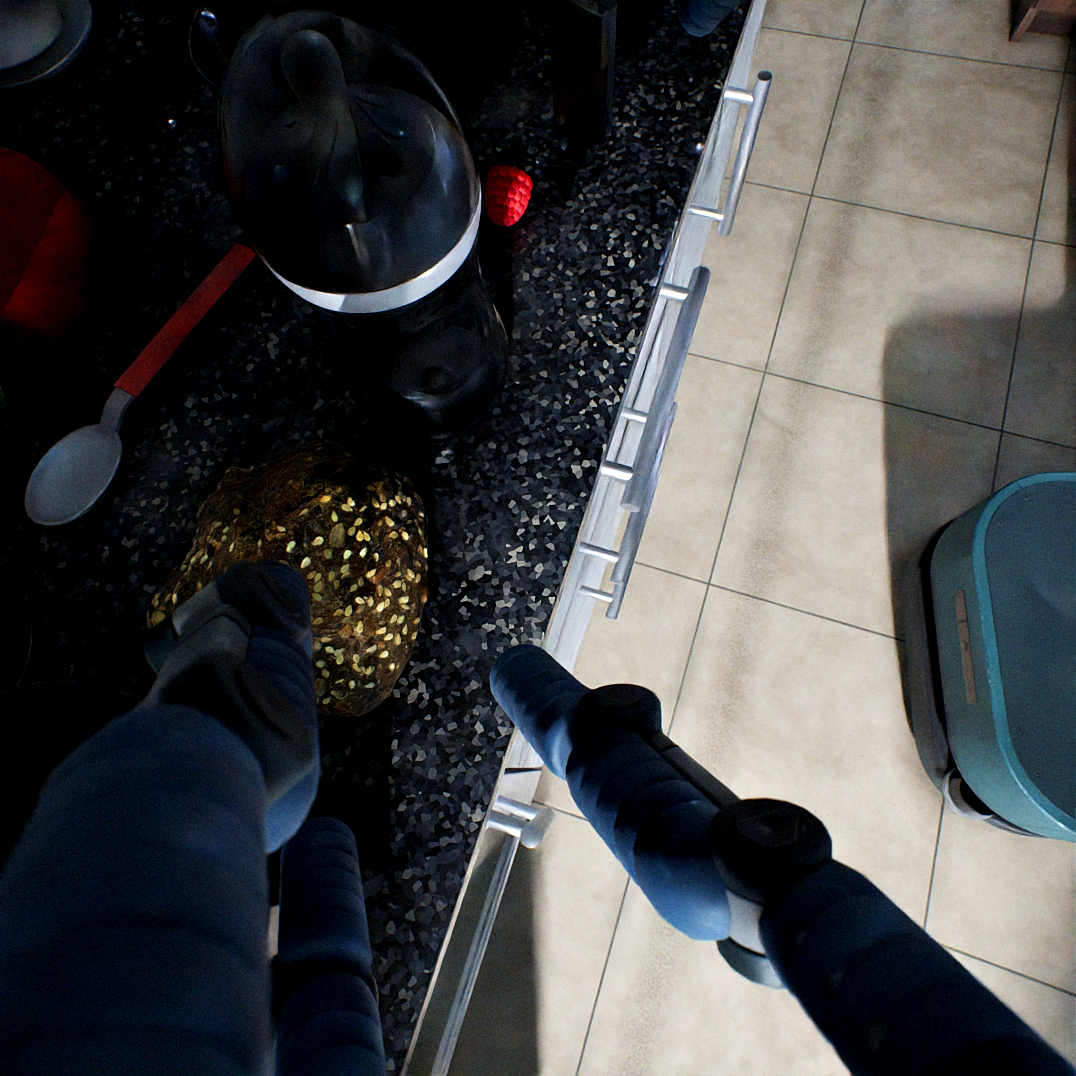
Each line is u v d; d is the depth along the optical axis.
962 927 0.976
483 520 0.303
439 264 0.207
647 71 0.373
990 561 0.865
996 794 0.844
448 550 0.300
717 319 1.287
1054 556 0.862
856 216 1.336
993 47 1.435
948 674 0.918
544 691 0.138
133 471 0.321
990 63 1.423
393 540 0.274
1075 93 1.387
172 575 0.287
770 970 0.087
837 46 1.463
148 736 0.052
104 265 0.357
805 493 1.178
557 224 0.347
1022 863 0.995
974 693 0.853
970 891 0.988
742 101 0.564
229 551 0.264
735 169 0.625
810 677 1.088
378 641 0.263
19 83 0.387
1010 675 0.824
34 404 0.335
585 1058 0.956
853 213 1.338
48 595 0.305
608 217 0.347
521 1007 0.979
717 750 1.065
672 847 0.092
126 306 0.349
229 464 0.319
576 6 0.300
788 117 1.416
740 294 1.300
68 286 0.314
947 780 0.927
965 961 0.964
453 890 0.261
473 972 0.880
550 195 0.353
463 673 0.284
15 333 0.314
